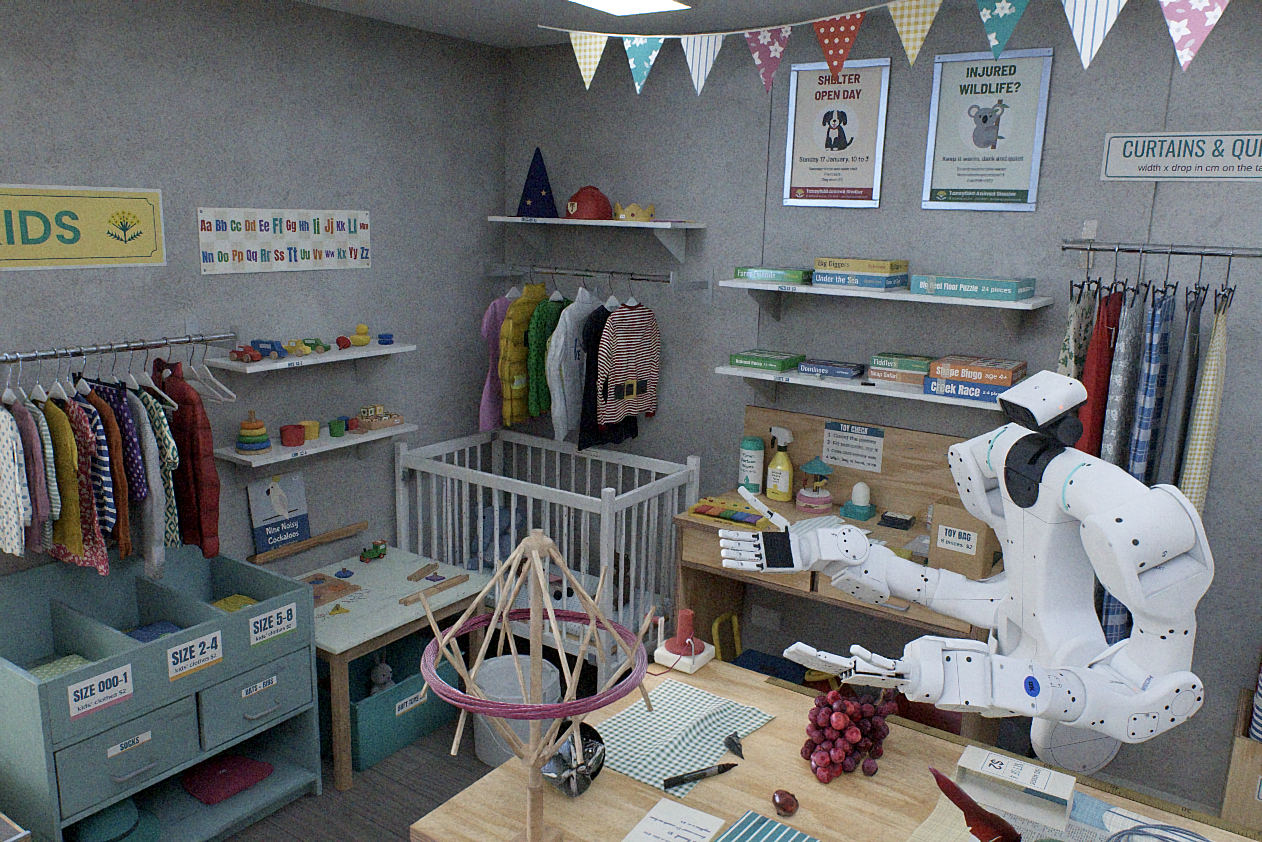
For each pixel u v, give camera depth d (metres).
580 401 3.602
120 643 2.479
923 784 1.536
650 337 3.563
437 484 3.923
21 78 2.461
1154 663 1.495
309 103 3.172
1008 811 1.466
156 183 2.788
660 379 3.723
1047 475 1.589
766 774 1.551
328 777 3.050
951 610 1.867
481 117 3.833
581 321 3.540
